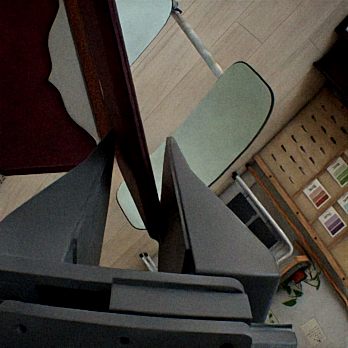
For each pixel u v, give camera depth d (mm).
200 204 120
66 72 189
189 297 88
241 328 80
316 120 2455
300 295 2237
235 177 2653
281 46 1906
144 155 130
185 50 1662
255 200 2566
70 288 89
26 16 177
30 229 101
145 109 1832
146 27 875
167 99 1846
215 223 112
